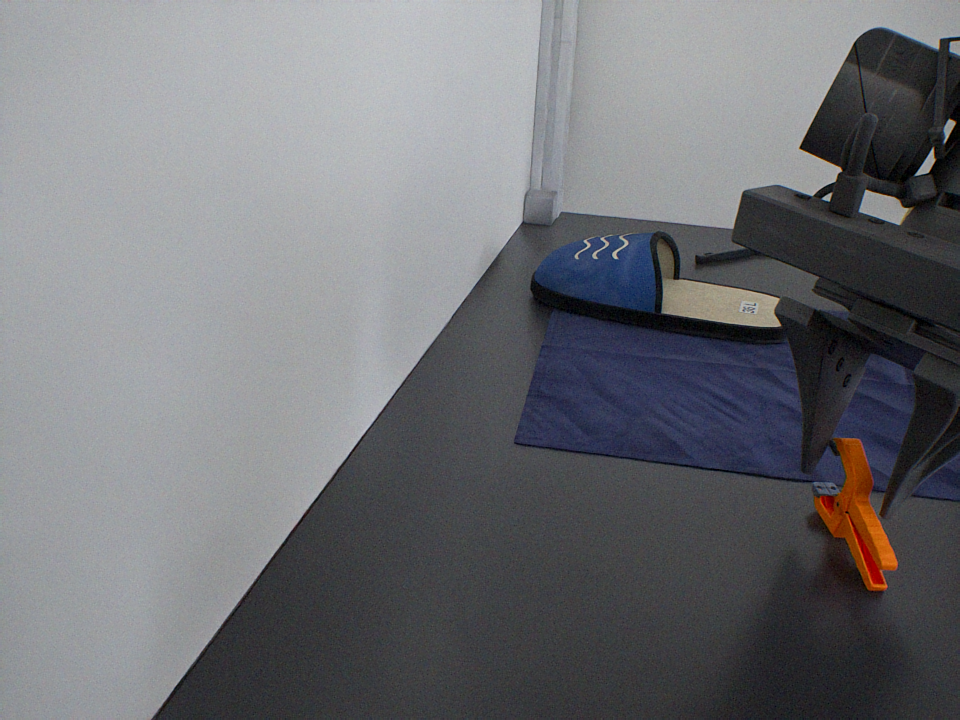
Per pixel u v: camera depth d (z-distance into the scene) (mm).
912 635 424
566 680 388
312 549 468
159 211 315
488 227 908
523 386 668
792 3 1020
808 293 906
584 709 373
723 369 709
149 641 347
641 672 395
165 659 361
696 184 1125
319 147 450
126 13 281
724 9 1039
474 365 700
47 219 258
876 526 461
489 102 834
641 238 811
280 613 420
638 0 1057
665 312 784
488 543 481
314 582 443
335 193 480
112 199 287
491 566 462
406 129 590
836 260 376
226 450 392
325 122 453
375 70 516
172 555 357
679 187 1131
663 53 1074
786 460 578
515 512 510
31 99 244
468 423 609
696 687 387
